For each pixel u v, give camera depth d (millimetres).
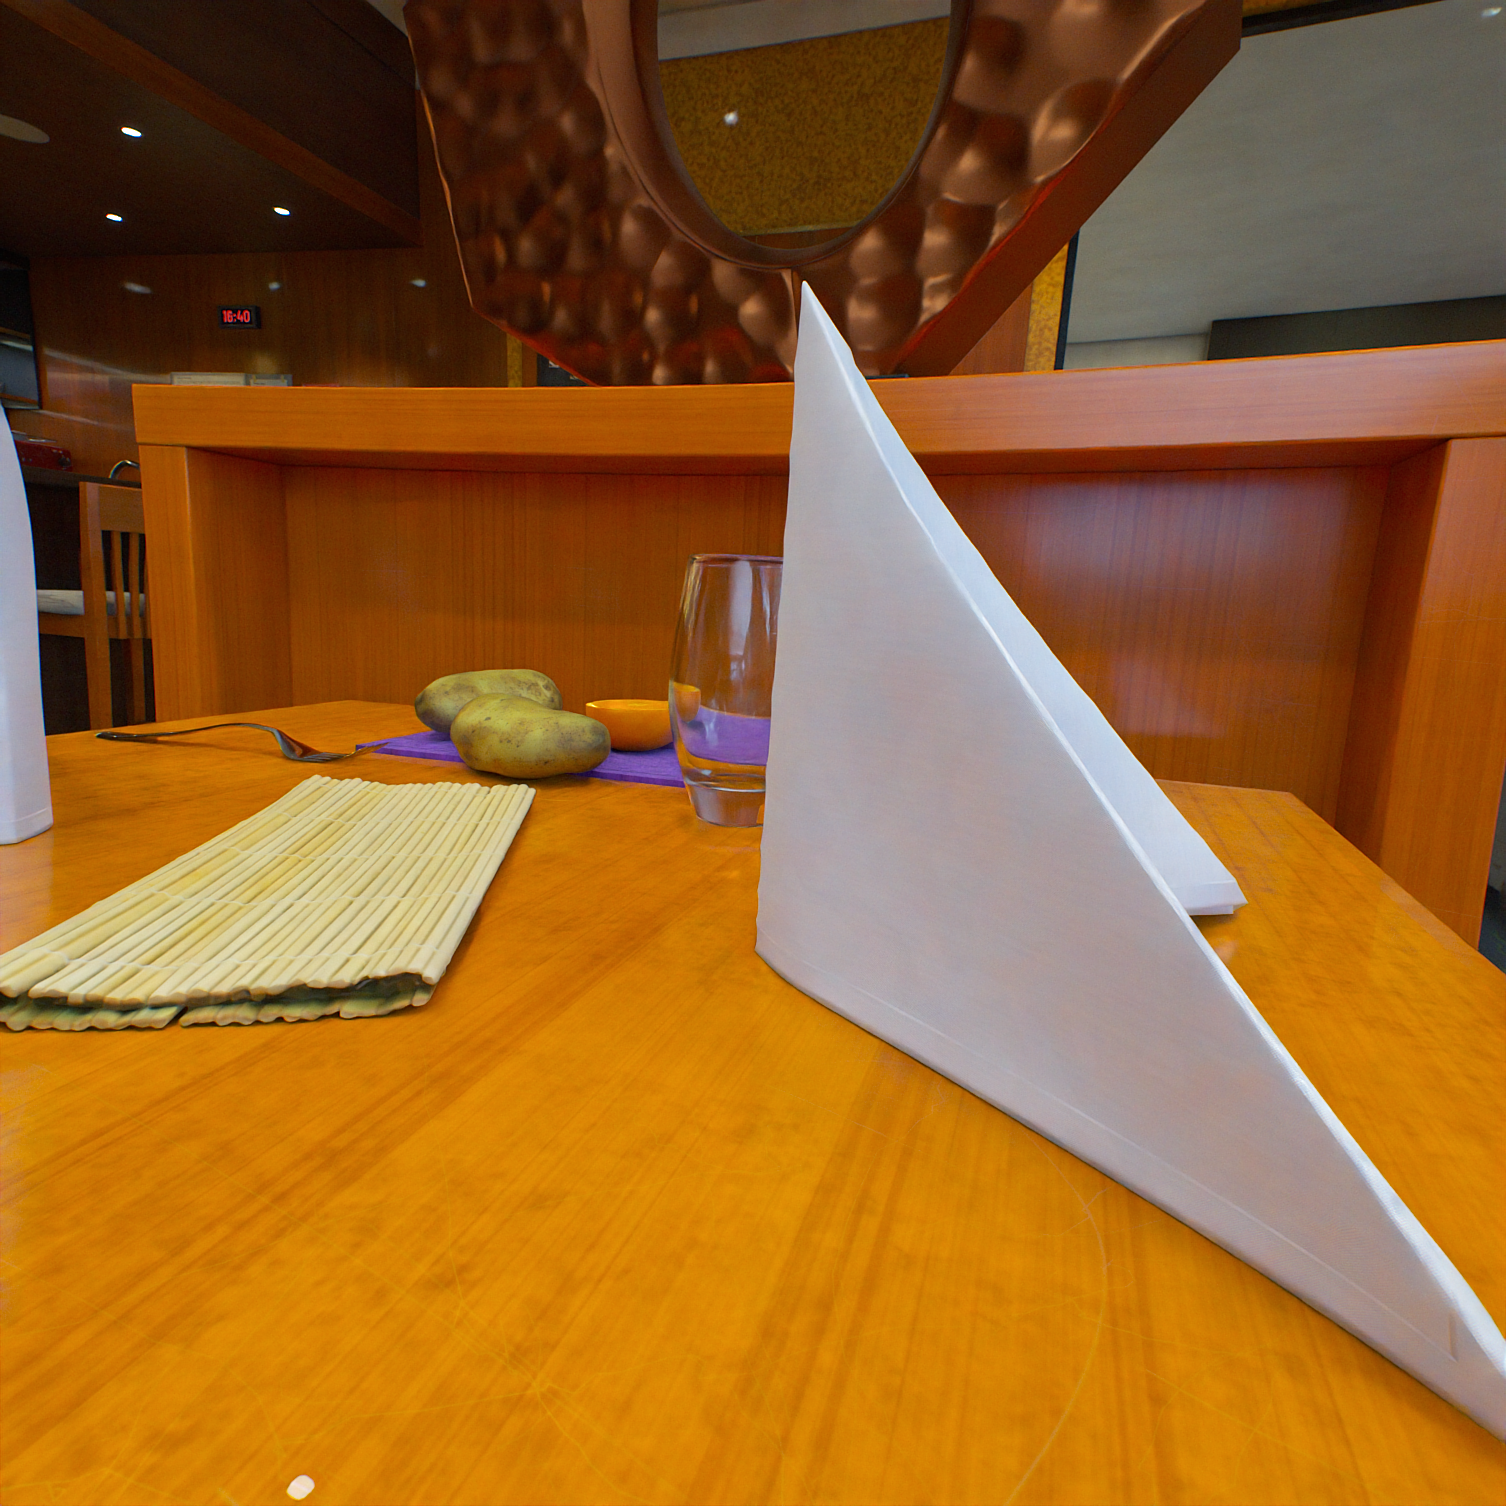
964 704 215
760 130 3781
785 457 746
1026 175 736
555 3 902
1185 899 341
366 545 1016
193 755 590
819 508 258
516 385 4254
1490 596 610
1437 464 621
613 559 925
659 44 3844
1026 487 794
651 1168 193
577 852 411
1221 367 640
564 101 907
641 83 911
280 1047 238
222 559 975
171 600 959
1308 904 393
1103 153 748
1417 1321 152
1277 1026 277
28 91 3258
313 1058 233
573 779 564
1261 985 305
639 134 900
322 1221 177
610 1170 192
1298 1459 141
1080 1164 203
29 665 404
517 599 965
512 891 357
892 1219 182
